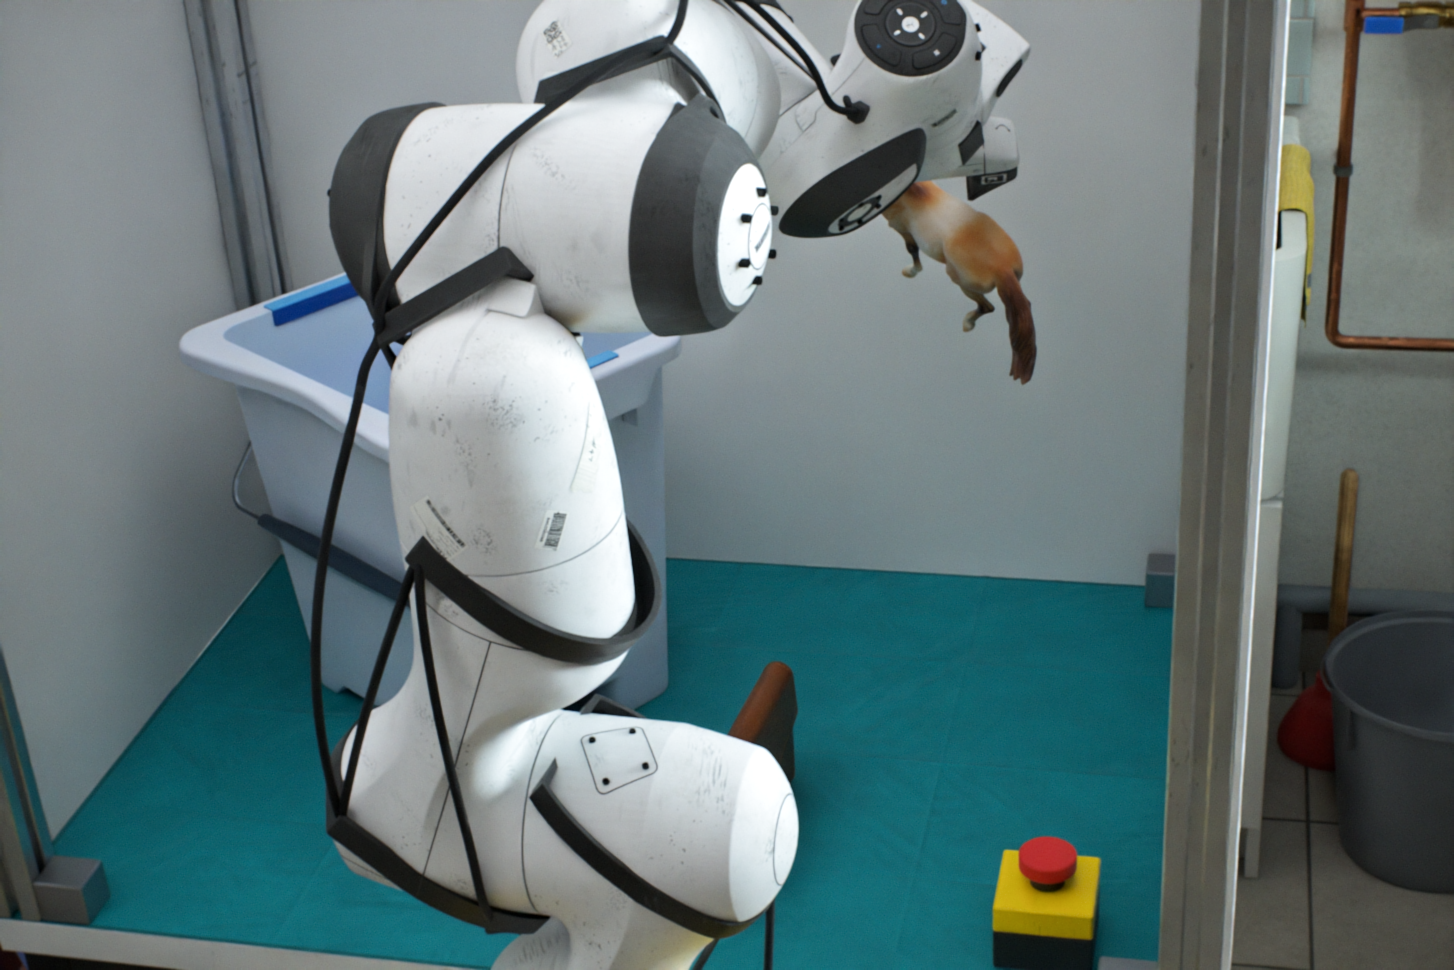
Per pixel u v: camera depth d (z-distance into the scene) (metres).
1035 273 1.891
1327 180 2.899
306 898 1.674
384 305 1.045
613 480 1.072
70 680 1.772
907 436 1.991
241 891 1.686
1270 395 2.490
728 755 1.153
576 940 1.178
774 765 1.170
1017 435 1.967
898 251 1.908
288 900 1.673
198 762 1.844
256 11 1.930
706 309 1.044
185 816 1.777
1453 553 3.115
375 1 1.902
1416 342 2.894
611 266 1.034
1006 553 2.026
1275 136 1.181
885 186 1.425
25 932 1.674
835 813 1.733
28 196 1.672
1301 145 2.884
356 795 1.175
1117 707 1.840
